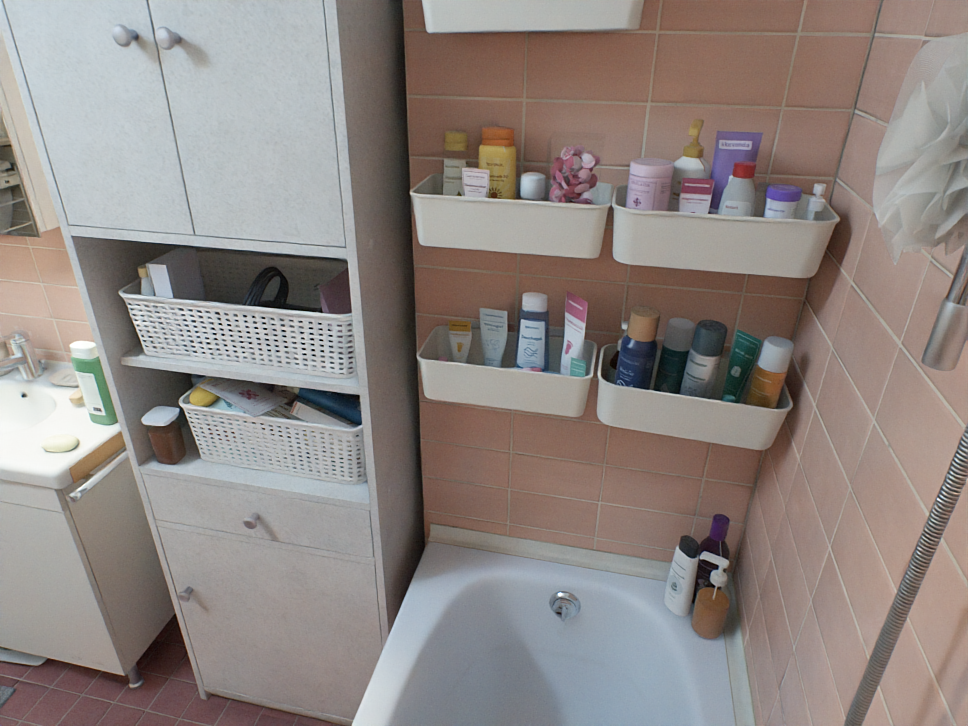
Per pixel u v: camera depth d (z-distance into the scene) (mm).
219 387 1368
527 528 1513
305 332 1215
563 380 1138
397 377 1349
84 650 1727
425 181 1120
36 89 1063
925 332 683
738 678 1243
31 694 1812
